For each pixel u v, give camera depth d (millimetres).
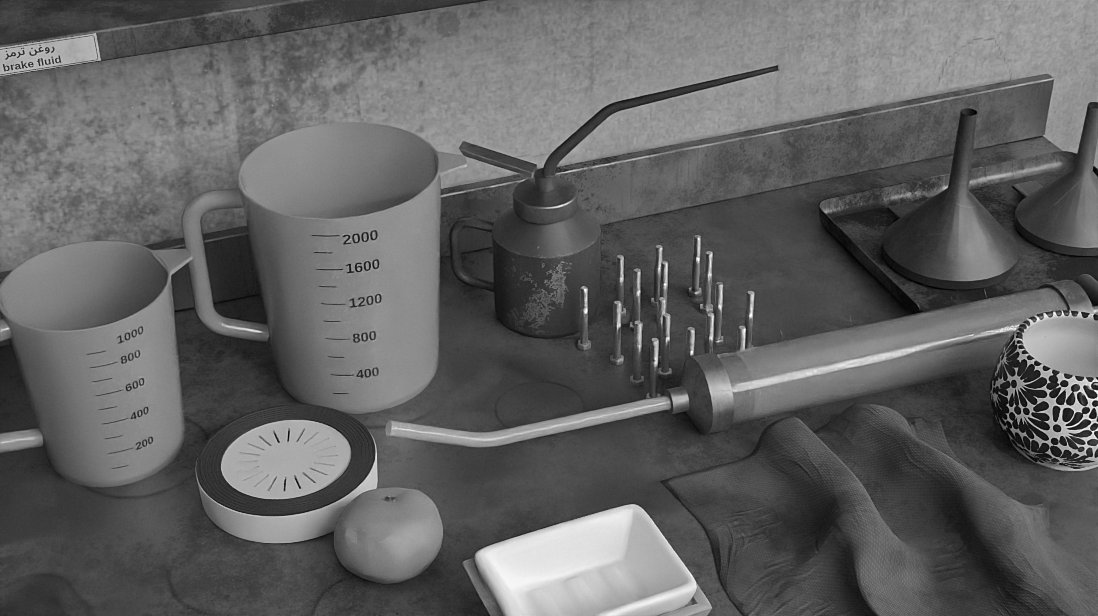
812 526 1080
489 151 1249
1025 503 1108
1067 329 1163
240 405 1212
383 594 1044
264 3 975
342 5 990
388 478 1139
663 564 1000
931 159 1510
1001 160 1506
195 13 964
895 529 1084
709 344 1218
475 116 1359
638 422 1188
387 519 1029
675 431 1179
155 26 957
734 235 1403
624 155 1399
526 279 1249
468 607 1033
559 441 1171
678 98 1420
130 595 1046
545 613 992
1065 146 1607
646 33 1375
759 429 1179
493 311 1311
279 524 1074
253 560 1072
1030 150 1521
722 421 1153
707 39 1399
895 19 1457
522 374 1239
